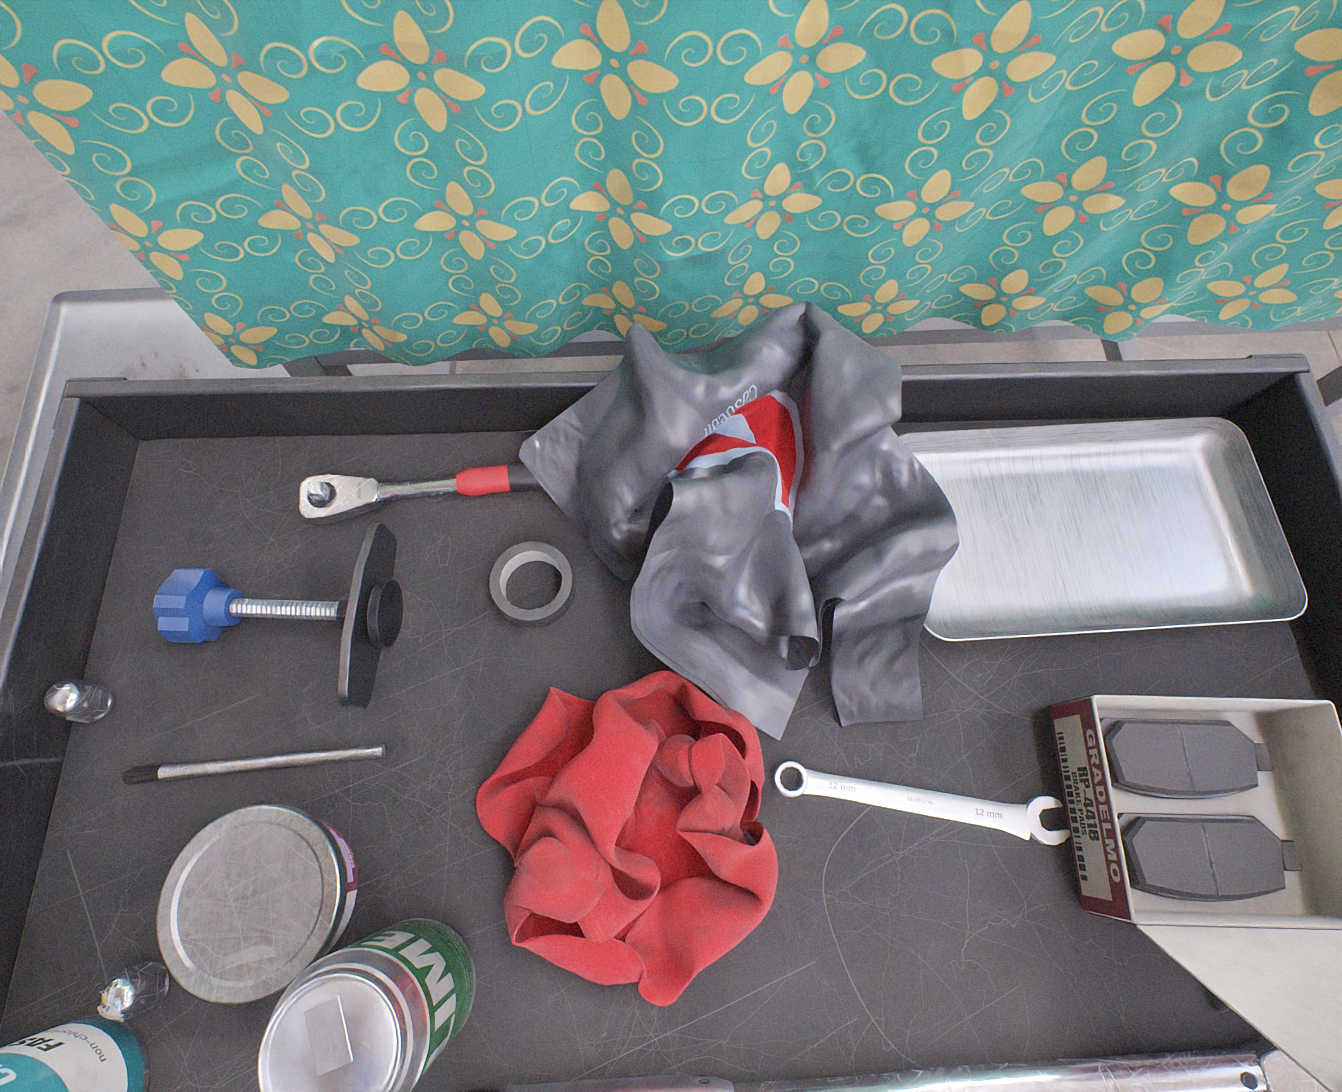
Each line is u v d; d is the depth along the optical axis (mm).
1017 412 513
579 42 419
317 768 434
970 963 402
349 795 429
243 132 454
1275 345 1558
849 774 436
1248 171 509
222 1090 379
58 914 406
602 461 444
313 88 412
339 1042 285
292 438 510
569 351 727
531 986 396
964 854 421
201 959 365
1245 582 469
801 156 493
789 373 452
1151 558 475
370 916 407
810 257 587
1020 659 461
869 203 528
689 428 409
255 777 432
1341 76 443
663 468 420
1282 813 427
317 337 641
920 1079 366
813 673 456
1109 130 485
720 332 664
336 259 546
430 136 457
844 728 445
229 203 499
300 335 635
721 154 469
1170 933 359
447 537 485
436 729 442
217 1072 381
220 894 376
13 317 1552
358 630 422
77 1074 339
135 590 471
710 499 373
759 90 434
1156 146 487
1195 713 447
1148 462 499
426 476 501
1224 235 553
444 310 609
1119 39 431
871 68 437
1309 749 419
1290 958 340
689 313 620
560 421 475
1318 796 413
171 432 504
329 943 374
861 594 440
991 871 418
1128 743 426
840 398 415
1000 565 472
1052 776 436
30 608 416
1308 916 401
